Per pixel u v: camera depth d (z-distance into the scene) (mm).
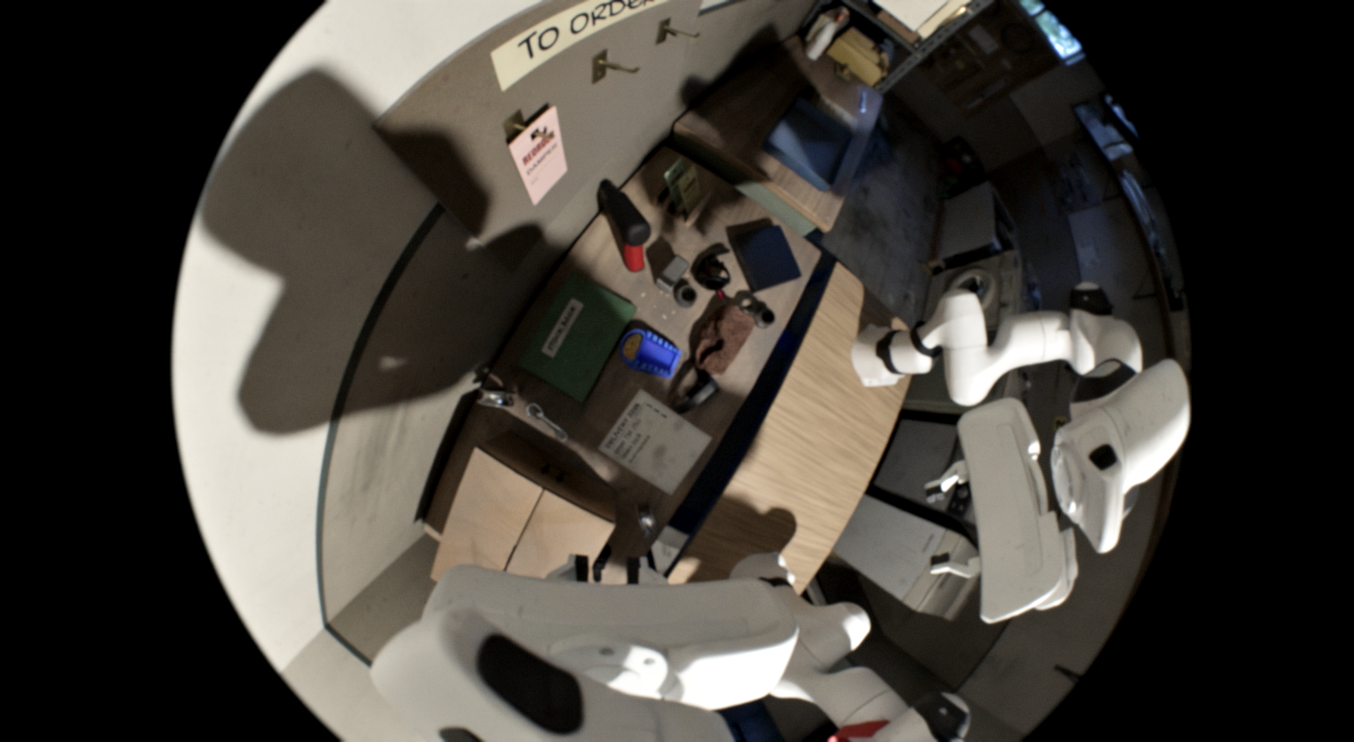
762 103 639
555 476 489
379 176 124
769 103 644
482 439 544
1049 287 1167
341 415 189
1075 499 83
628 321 591
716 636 115
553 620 110
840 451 795
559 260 604
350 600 213
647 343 613
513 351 565
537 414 560
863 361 776
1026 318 369
